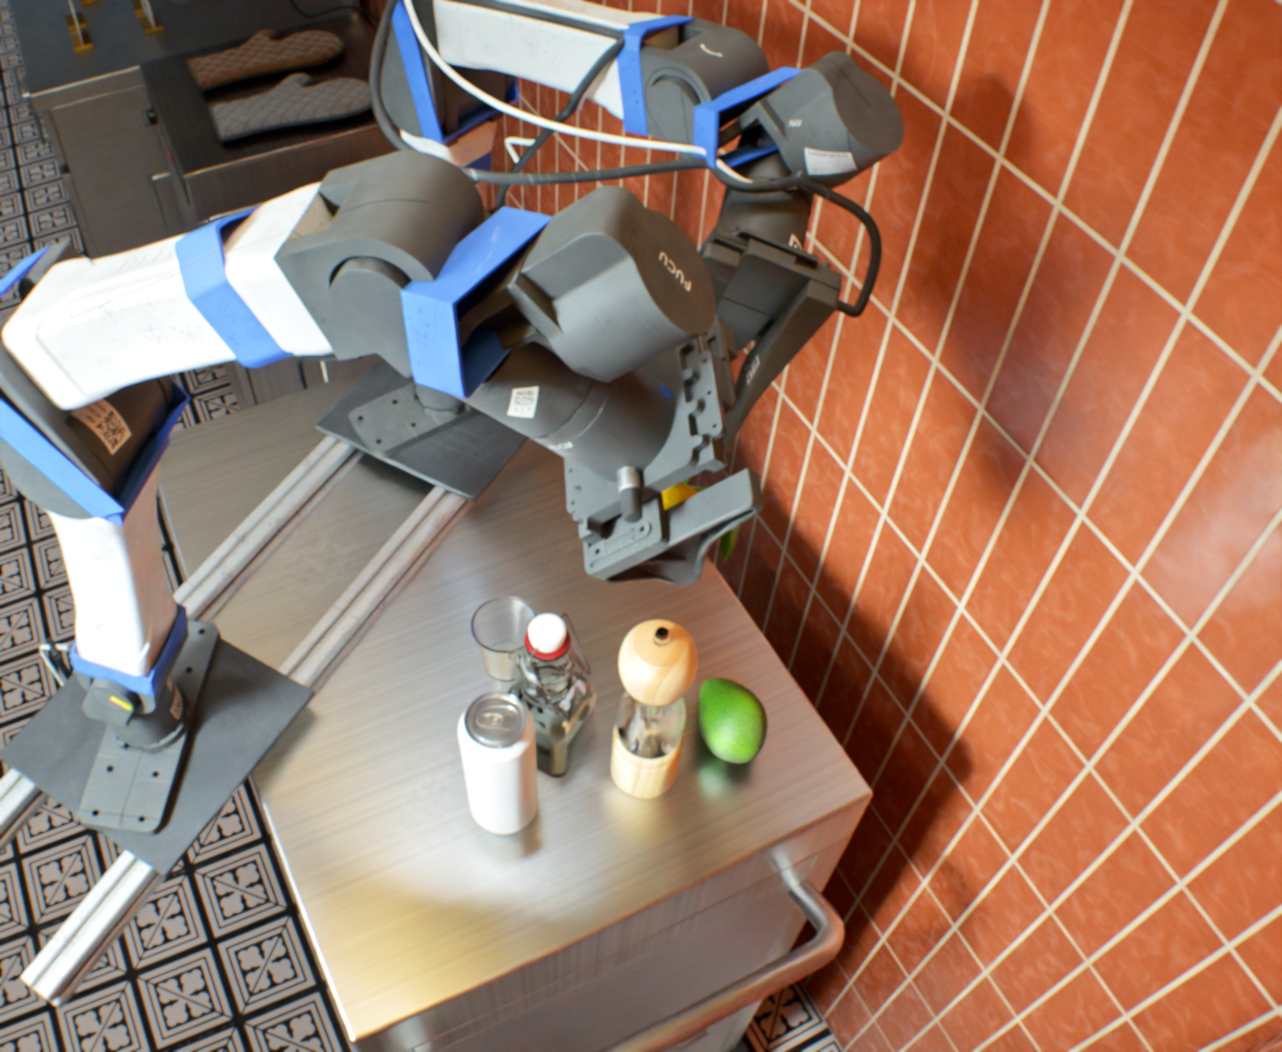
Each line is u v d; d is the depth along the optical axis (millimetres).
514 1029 945
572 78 729
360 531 1080
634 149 1359
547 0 731
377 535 1078
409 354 460
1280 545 688
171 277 476
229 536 1030
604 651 1005
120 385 531
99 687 765
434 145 851
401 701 962
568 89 739
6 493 2461
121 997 1762
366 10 2161
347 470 1124
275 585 1034
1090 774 955
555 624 814
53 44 2136
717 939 1039
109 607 707
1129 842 931
